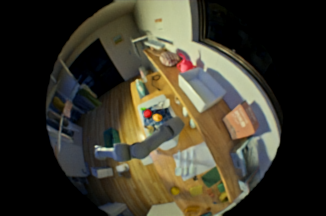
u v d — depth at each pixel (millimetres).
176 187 475
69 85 1232
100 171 892
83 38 493
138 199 854
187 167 566
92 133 1834
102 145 1606
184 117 801
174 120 357
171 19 283
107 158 1420
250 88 153
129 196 887
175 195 424
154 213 451
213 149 241
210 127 285
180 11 174
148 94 1010
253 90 142
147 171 1241
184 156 622
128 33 1306
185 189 449
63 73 728
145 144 265
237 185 112
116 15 506
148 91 1036
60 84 819
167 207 630
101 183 997
